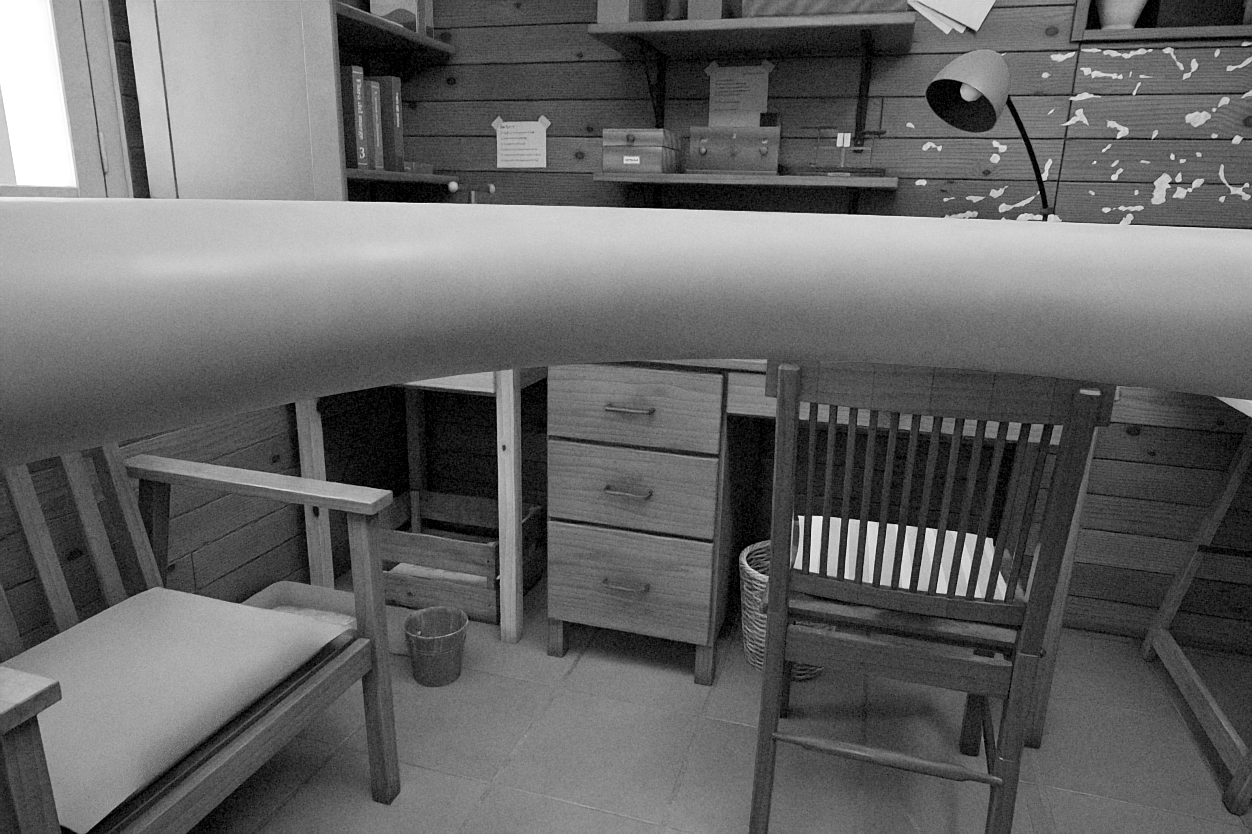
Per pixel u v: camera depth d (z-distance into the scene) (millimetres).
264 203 304
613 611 1829
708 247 402
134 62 1464
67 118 1433
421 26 2144
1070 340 392
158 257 250
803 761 1590
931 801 1491
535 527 2247
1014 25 1837
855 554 1374
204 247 264
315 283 294
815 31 1740
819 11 1698
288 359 291
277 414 1997
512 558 1920
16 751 782
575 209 397
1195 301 364
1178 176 1816
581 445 1751
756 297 406
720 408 1641
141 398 250
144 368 245
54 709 1028
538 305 367
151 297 244
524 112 2215
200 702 1070
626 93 2123
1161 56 1772
